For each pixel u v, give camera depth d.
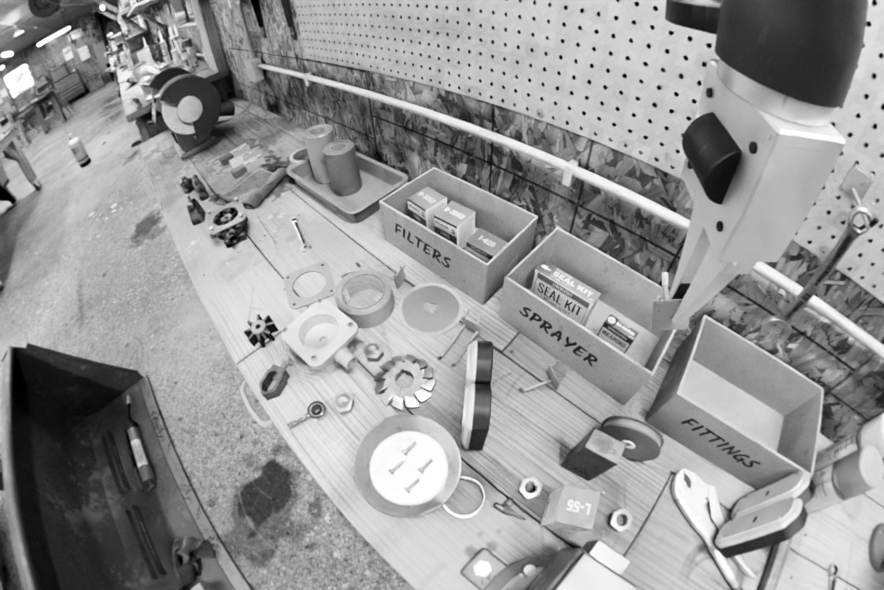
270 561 0.874
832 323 0.329
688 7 0.143
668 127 0.430
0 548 0.549
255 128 1.377
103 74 8.375
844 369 0.324
